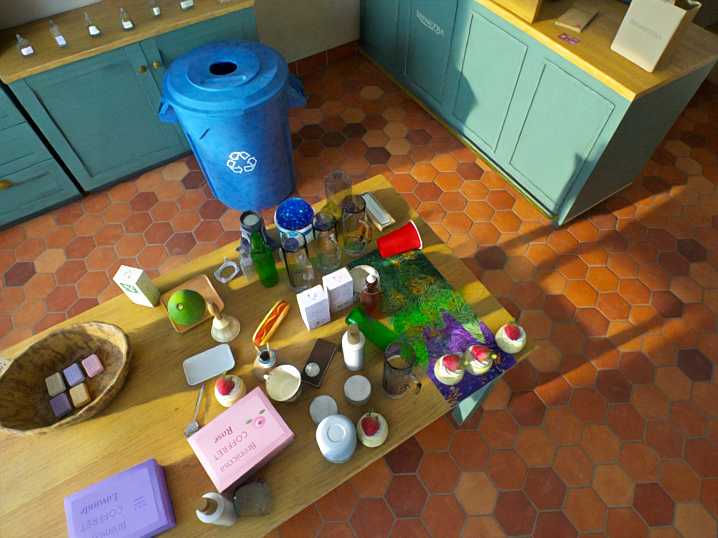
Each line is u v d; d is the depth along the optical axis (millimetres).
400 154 2787
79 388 1152
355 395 1120
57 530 996
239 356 1228
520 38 2023
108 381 1181
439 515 1699
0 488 1043
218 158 2177
